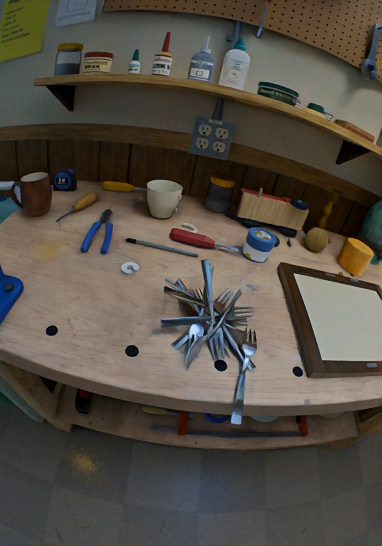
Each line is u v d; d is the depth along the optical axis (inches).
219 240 22.19
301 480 31.02
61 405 28.08
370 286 20.37
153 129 24.26
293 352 13.69
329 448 36.16
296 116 17.55
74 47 14.83
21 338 10.60
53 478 24.69
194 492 28.58
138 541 19.82
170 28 16.69
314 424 32.31
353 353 13.75
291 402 10.99
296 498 28.04
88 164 27.05
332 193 24.53
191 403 10.80
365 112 20.17
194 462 33.05
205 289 14.46
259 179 27.48
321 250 24.00
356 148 20.37
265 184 27.81
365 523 20.87
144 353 11.98
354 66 16.84
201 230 22.99
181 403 10.88
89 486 25.69
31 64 17.77
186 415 30.55
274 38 16.64
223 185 24.59
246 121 23.31
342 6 11.51
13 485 20.65
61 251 16.77
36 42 15.74
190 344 12.80
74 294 13.94
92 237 18.89
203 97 21.91
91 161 26.81
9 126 22.65
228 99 21.87
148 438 27.76
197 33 17.06
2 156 25.43
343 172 25.56
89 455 30.06
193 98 22.03
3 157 25.55
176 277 17.10
